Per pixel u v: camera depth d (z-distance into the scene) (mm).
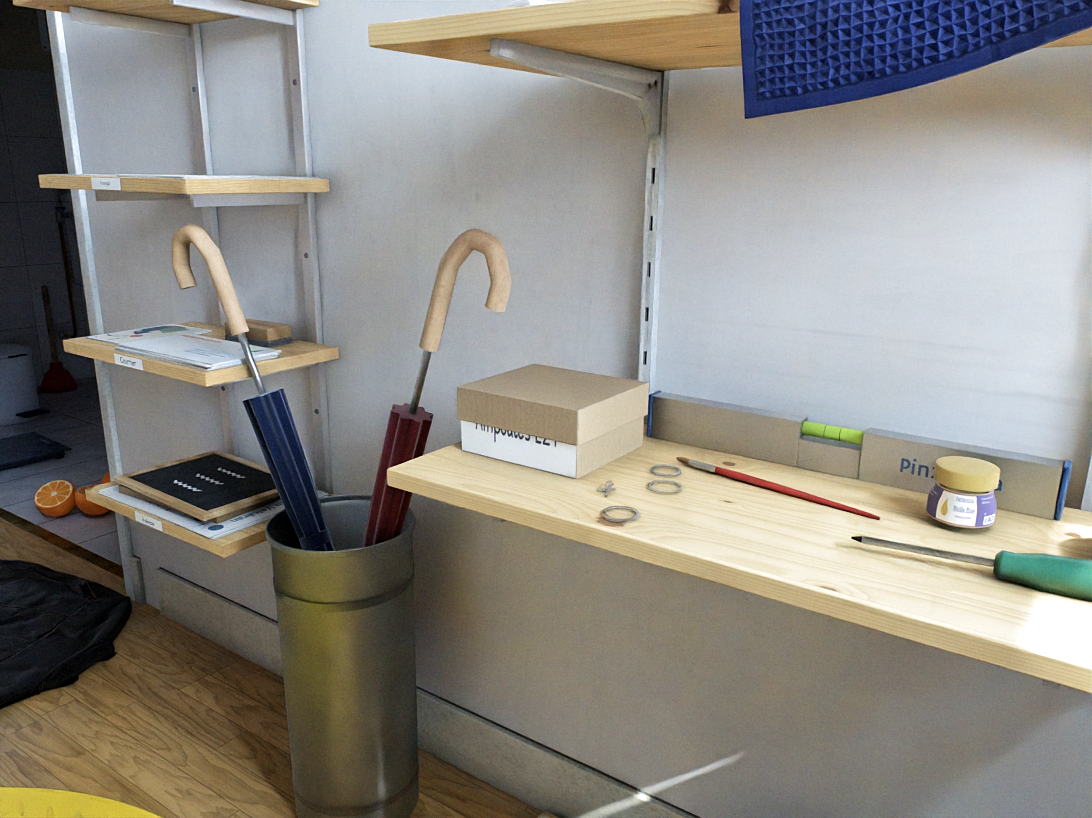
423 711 1345
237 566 1583
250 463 1415
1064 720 813
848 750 950
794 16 517
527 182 1028
